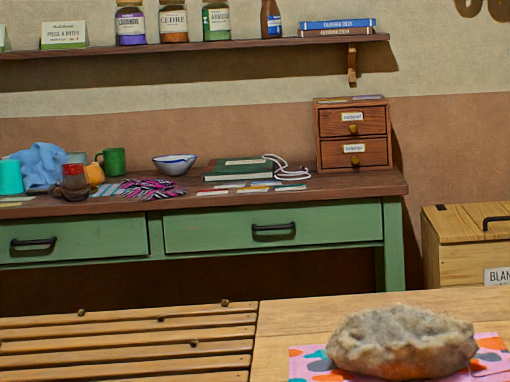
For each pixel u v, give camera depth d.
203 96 3.605
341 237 3.123
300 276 3.730
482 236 3.125
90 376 1.529
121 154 3.516
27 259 3.066
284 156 3.657
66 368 1.560
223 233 3.096
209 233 3.093
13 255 3.061
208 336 1.682
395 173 3.297
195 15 3.559
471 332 1.463
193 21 3.562
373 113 3.348
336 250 3.724
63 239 3.064
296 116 3.638
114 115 3.593
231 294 3.723
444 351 1.419
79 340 1.692
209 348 1.620
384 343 1.427
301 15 3.585
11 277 3.654
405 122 3.669
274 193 3.063
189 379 1.488
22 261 3.066
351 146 3.358
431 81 3.653
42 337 1.734
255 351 1.595
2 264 3.078
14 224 3.047
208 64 3.589
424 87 3.655
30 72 3.550
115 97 3.584
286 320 1.745
